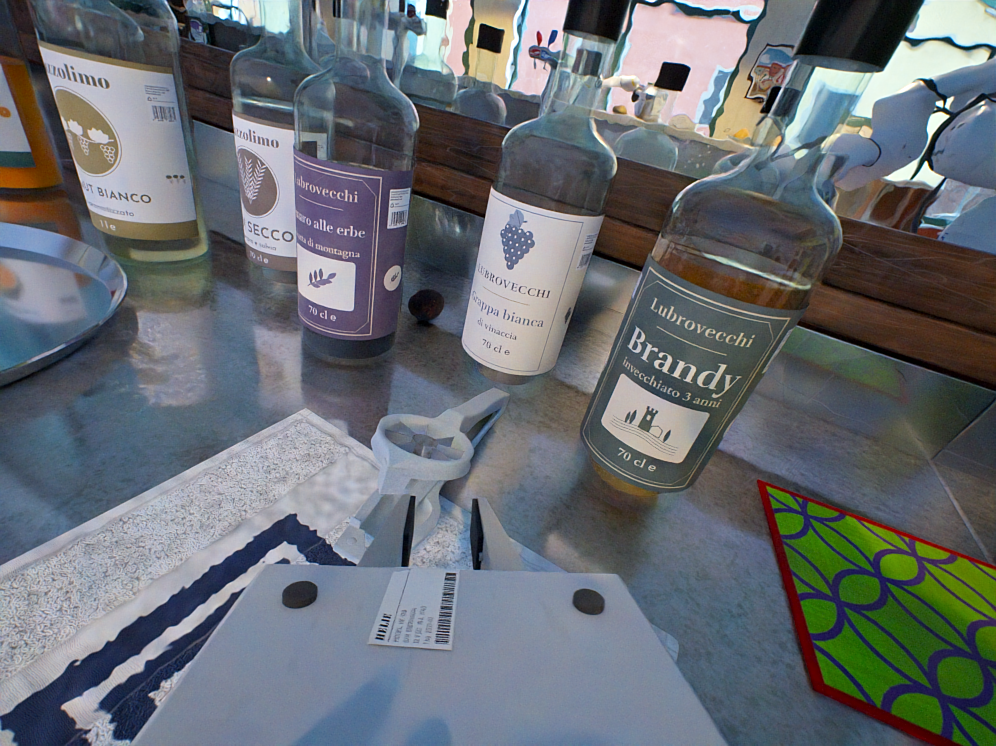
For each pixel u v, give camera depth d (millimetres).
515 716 62
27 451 247
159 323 367
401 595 86
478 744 58
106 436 264
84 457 250
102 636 180
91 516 223
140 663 175
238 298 424
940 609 277
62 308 353
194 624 189
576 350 470
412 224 573
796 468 373
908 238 371
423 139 525
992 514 375
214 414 295
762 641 238
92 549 206
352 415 320
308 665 68
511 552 137
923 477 401
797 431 423
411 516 162
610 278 489
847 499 352
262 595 83
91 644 177
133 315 369
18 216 475
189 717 58
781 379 453
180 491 239
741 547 289
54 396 282
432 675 68
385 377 366
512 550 139
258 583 86
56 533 213
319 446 284
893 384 412
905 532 334
